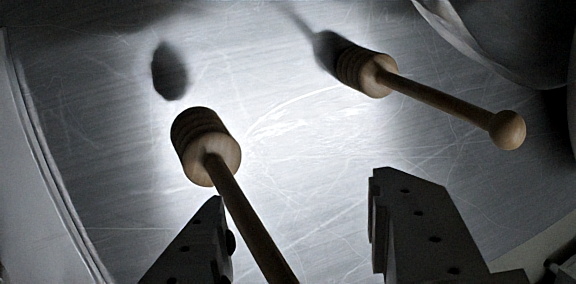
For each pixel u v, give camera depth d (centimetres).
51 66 17.2
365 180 24.9
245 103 21.0
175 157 20.6
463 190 28.0
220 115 20.8
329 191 24.2
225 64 20.1
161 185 20.8
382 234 9.6
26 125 16.5
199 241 8.8
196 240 8.8
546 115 29.2
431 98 16.2
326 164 23.6
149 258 21.7
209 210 9.9
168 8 18.4
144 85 19.1
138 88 19.0
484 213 29.6
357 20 21.8
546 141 30.1
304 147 22.9
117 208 20.3
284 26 20.6
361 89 20.1
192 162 14.6
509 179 29.6
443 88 24.9
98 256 20.6
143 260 21.6
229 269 9.8
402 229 8.4
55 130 18.1
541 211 32.6
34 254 17.9
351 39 22.0
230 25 19.7
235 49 20.1
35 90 17.2
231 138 14.9
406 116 24.5
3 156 16.2
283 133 22.2
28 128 16.7
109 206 20.1
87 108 18.4
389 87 19.1
